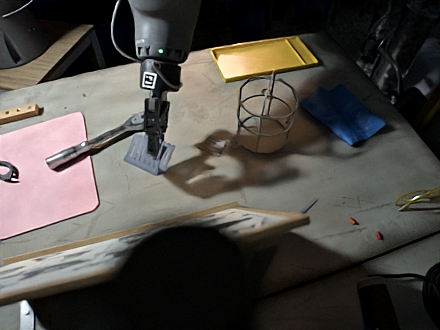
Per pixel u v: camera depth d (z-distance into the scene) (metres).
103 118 0.753
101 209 0.609
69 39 1.039
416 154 0.684
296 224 0.288
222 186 0.640
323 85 0.820
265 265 0.363
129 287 0.056
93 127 0.736
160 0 0.470
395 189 0.631
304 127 0.732
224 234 0.064
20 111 0.746
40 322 0.484
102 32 1.954
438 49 1.712
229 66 0.857
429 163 0.669
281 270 0.538
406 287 0.513
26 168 0.663
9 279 0.332
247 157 0.682
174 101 0.784
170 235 0.065
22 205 0.609
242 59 0.876
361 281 0.492
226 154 0.687
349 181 0.644
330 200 0.618
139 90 0.810
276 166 0.667
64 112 0.768
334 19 2.533
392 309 0.454
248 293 0.054
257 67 0.854
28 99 0.800
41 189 0.632
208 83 0.823
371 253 0.552
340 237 0.572
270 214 0.367
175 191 0.633
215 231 0.065
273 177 0.651
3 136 0.719
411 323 0.478
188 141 0.708
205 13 2.383
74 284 0.255
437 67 1.610
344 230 0.580
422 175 0.650
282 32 2.416
